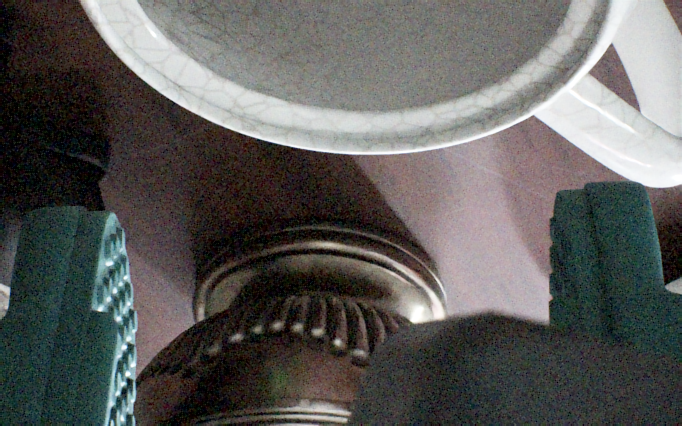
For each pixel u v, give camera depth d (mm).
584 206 219
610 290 205
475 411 61
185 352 479
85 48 463
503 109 352
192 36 376
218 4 392
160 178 502
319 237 507
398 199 505
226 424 448
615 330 199
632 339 197
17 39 461
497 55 379
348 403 453
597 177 494
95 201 482
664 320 200
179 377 472
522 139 483
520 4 390
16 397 195
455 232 515
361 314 481
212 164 496
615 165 372
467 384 61
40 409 194
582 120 360
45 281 212
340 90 379
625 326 199
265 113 359
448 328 64
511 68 370
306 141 360
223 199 508
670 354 195
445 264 527
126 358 230
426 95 374
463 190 501
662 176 375
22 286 213
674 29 388
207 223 517
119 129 487
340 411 451
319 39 395
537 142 484
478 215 509
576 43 336
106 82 472
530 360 61
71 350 203
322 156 492
